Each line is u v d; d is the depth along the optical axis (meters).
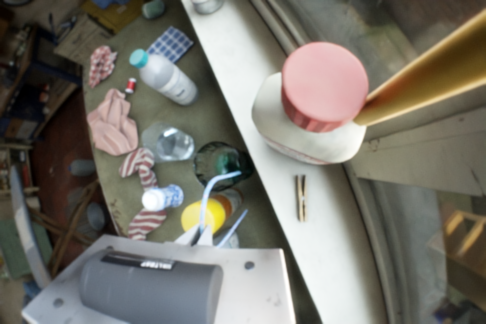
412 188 1.208
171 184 0.538
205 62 0.530
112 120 0.531
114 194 0.576
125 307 0.057
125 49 0.587
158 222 0.540
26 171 1.837
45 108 1.549
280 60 0.296
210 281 0.068
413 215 1.198
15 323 0.797
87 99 0.614
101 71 0.577
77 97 1.769
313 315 0.464
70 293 0.061
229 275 0.092
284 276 0.091
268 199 0.494
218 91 0.521
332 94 0.067
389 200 0.274
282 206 0.292
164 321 0.056
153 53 0.554
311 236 0.284
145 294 0.061
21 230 0.787
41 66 1.022
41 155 1.913
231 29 0.311
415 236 1.186
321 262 0.279
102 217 1.643
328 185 0.281
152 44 0.554
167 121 0.544
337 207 0.278
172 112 0.542
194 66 0.535
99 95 0.601
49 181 1.856
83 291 0.058
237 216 0.506
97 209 1.654
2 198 1.389
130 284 0.063
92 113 0.575
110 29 1.312
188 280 0.068
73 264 0.081
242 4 0.309
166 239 0.540
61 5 0.960
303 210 0.287
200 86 0.530
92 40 1.289
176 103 0.541
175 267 0.075
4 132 1.194
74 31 1.073
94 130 0.592
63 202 1.786
